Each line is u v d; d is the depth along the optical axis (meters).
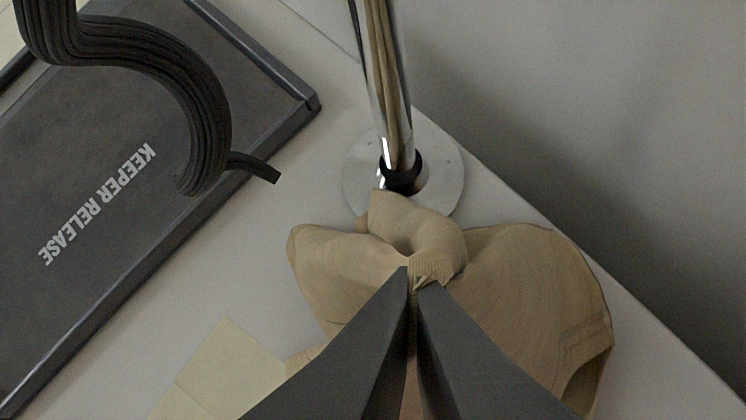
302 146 0.335
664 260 0.417
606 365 0.254
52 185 0.343
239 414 0.297
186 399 0.302
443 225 0.148
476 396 0.079
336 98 0.341
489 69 0.415
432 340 0.094
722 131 0.266
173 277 0.323
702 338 0.457
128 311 0.320
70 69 0.367
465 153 0.322
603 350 0.258
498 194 0.313
